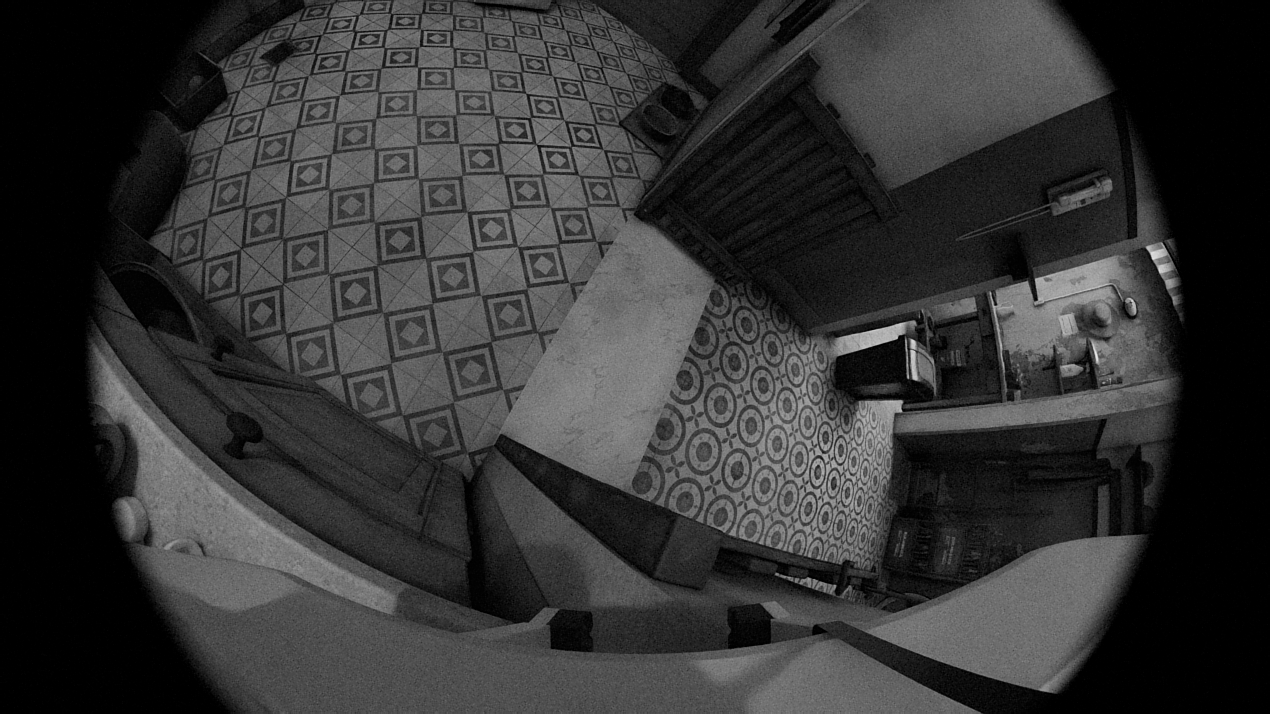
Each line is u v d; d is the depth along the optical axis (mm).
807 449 1531
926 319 2507
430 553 249
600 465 1001
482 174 967
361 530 207
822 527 1517
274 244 618
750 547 266
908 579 1814
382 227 790
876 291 1231
